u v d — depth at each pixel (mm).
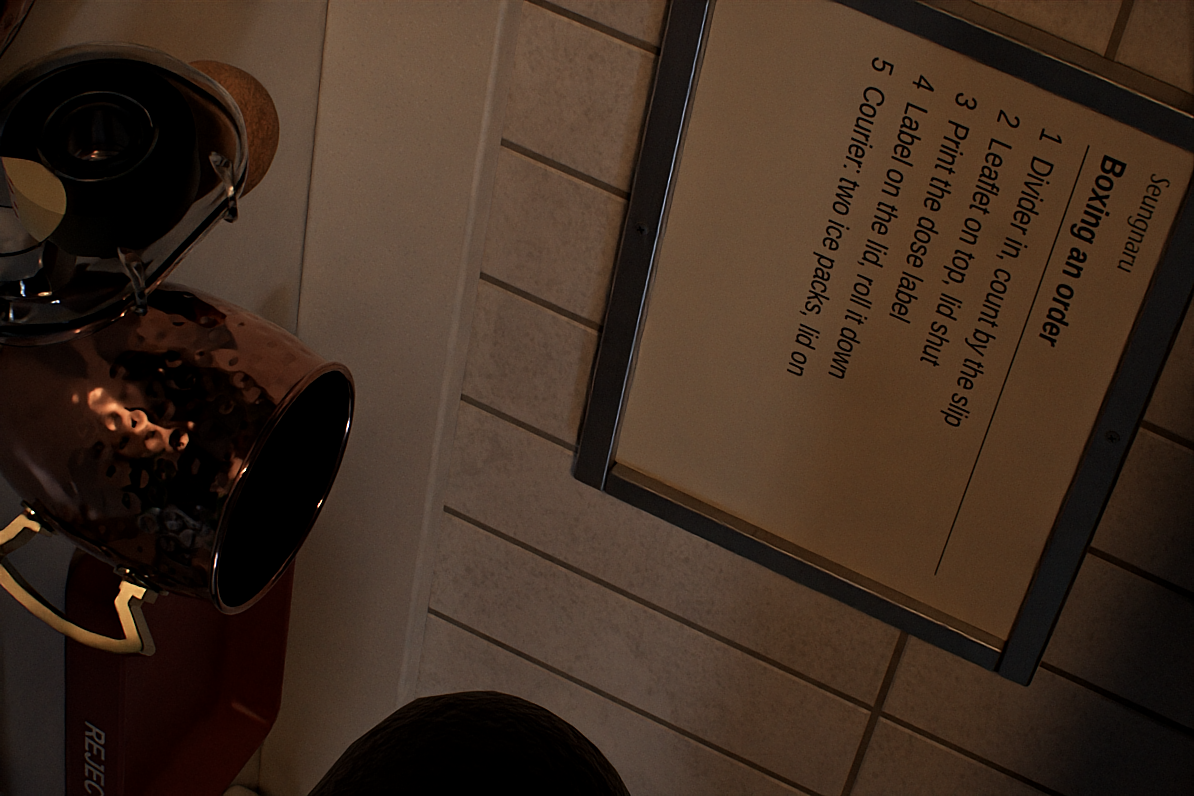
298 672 1198
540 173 969
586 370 1022
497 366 1043
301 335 1053
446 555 1130
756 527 1021
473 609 1145
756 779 1131
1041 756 1042
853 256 916
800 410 973
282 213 987
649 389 1001
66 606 944
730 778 1138
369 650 1163
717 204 929
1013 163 860
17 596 816
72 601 936
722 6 874
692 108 907
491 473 1084
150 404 779
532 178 972
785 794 1128
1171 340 869
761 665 1083
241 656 1131
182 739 1125
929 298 912
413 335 1023
